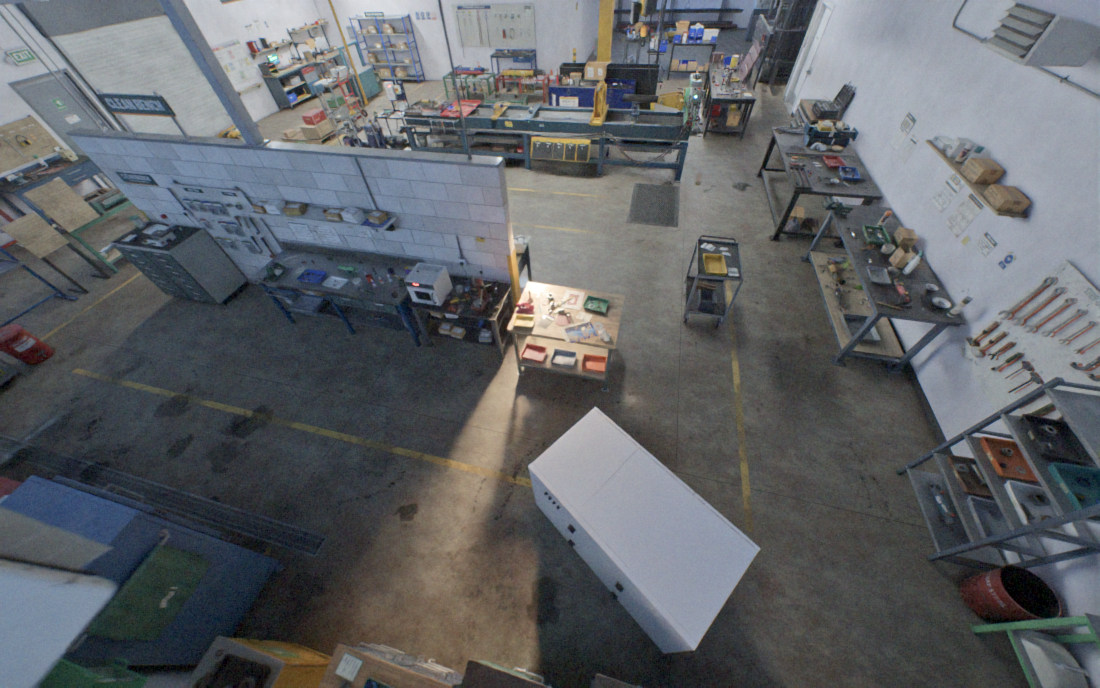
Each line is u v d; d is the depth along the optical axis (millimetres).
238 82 10473
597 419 3085
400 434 4130
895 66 5554
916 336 4315
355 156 3769
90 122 7983
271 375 4758
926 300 3891
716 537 2475
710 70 9629
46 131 7300
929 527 3177
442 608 3072
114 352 5144
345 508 3632
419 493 3696
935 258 4226
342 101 11100
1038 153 3285
